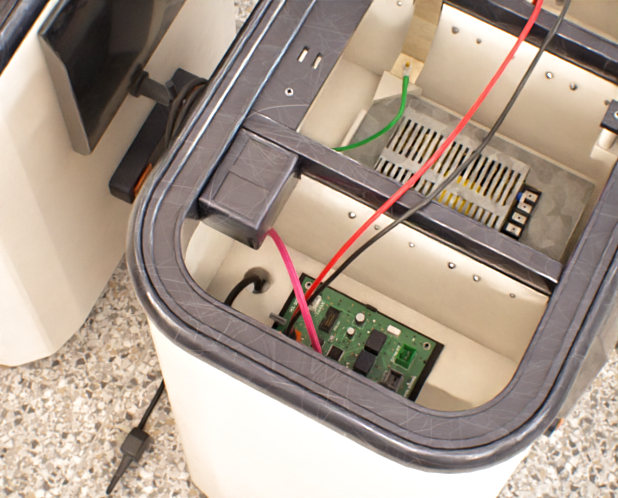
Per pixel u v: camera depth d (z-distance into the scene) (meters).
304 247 1.375
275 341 1.114
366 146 1.425
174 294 1.128
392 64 1.435
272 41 1.218
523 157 1.424
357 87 1.464
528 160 1.422
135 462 1.772
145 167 1.663
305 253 1.388
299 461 1.268
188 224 1.178
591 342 1.120
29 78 1.293
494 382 1.345
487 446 1.077
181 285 1.131
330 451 1.177
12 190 1.387
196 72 1.795
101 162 1.596
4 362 1.773
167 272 1.135
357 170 1.180
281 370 1.099
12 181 1.374
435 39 1.351
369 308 1.356
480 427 1.090
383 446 1.082
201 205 1.173
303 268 1.387
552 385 1.099
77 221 1.606
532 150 1.440
